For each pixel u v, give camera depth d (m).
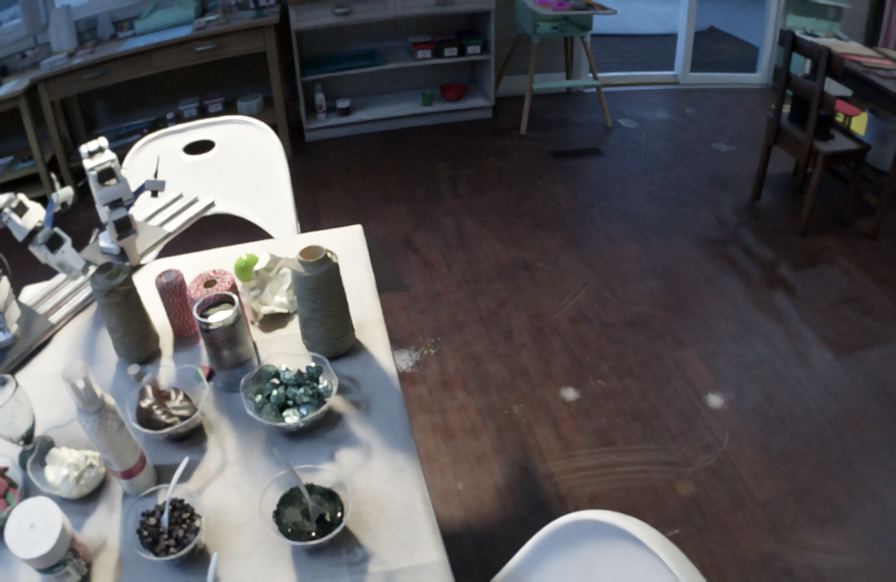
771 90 4.184
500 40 3.618
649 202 2.711
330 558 0.621
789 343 1.922
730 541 1.342
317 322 0.831
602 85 4.003
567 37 3.440
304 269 0.796
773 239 2.456
